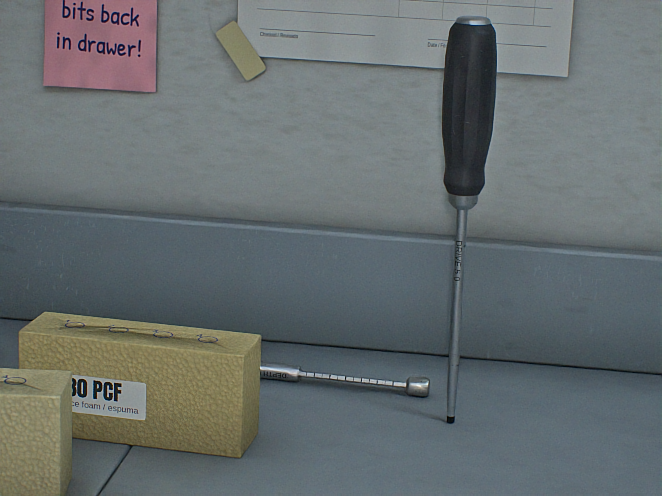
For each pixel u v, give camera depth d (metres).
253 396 0.911
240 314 1.093
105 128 1.095
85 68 1.083
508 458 0.913
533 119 1.054
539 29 1.035
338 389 1.011
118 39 1.075
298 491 0.855
